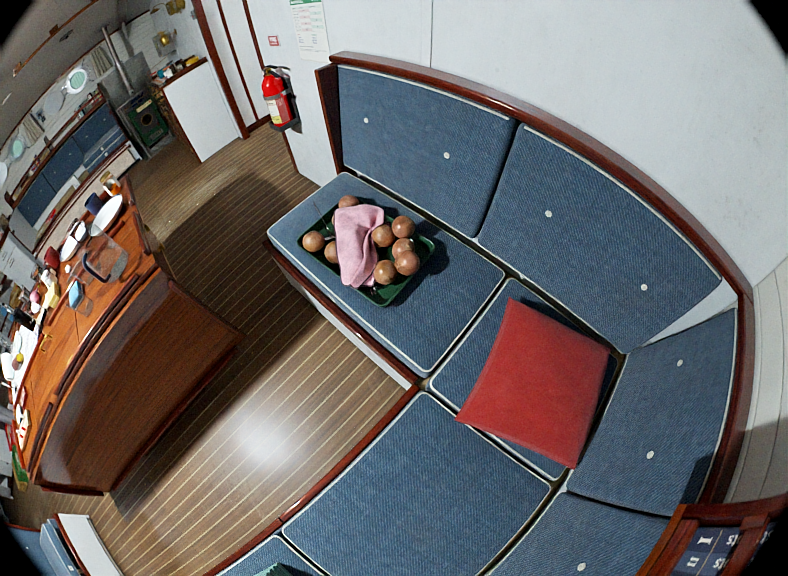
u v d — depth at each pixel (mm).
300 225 1014
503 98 548
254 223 1647
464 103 618
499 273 886
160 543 690
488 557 480
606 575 192
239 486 941
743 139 169
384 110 802
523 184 657
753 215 222
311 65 939
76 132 1571
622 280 587
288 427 1087
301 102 1195
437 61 622
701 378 333
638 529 228
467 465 623
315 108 1163
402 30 596
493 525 530
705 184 315
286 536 530
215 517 845
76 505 600
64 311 562
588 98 430
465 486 595
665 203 391
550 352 643
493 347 720
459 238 1072
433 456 641
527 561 390
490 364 678
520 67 490
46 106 906
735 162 216
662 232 435
